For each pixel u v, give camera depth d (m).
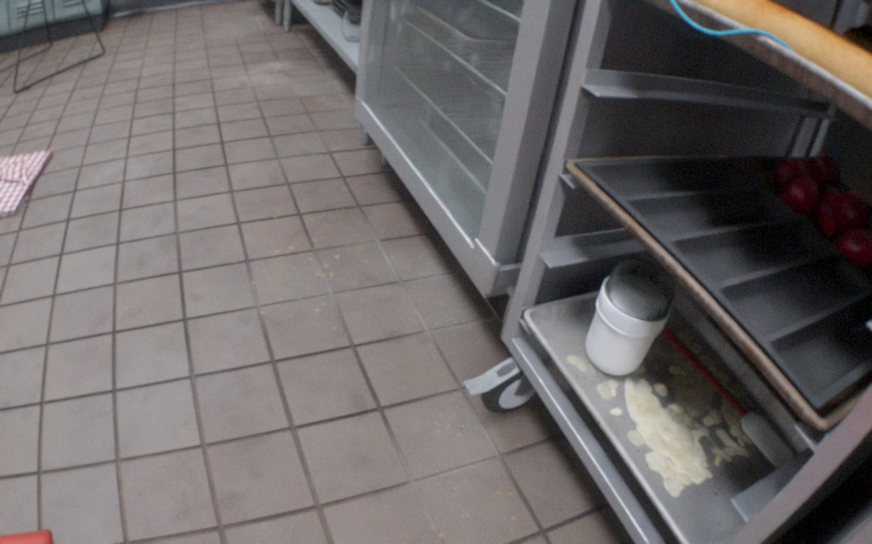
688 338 0.899
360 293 1.219
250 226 1.355
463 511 0.858
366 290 1.229
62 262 1.167
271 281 1.212
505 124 0.841
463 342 1.146
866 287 0.594
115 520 0.740
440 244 1.390
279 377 1.021
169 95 1.949
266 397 0.977
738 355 0.850
